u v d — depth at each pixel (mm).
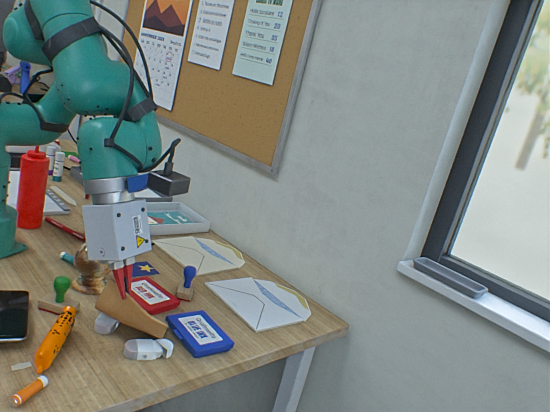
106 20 1796
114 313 725
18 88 1922
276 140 1140
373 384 965
